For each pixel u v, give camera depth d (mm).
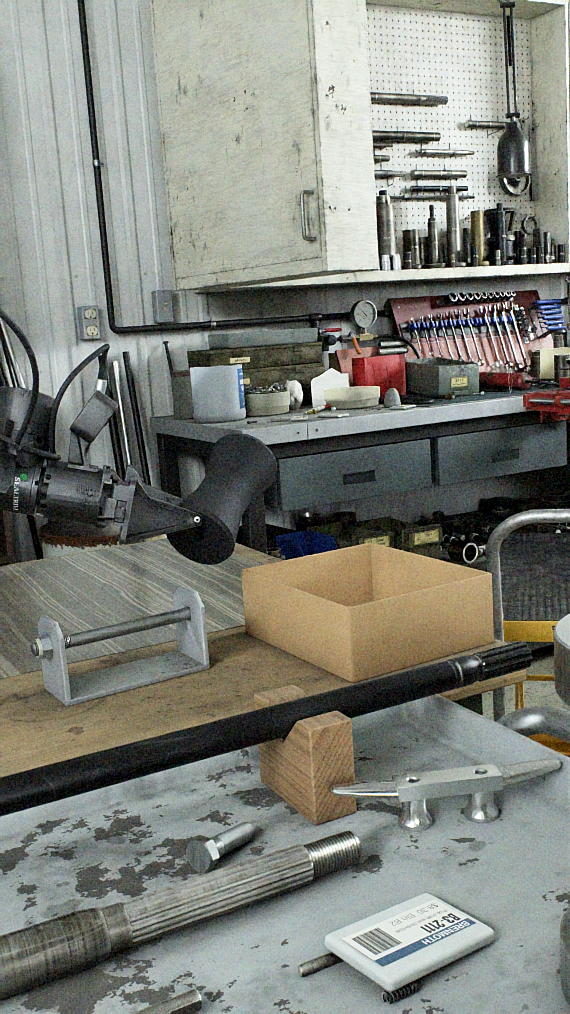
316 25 2349
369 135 2480
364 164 2480
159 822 666
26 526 3161
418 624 928
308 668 944
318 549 3189
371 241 2519
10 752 797
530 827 627
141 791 707
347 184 2454
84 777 598
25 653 1044
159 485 3352
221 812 674
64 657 881
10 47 2957
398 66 3533
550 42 3698
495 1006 468
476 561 3139
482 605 967
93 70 3076
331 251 2446
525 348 3814
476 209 3769
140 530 956
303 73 2398
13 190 3013
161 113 2918
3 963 488
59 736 823
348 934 507
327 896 567
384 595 1126
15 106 2985
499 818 641
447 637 949
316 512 3653
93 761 605
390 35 3503
